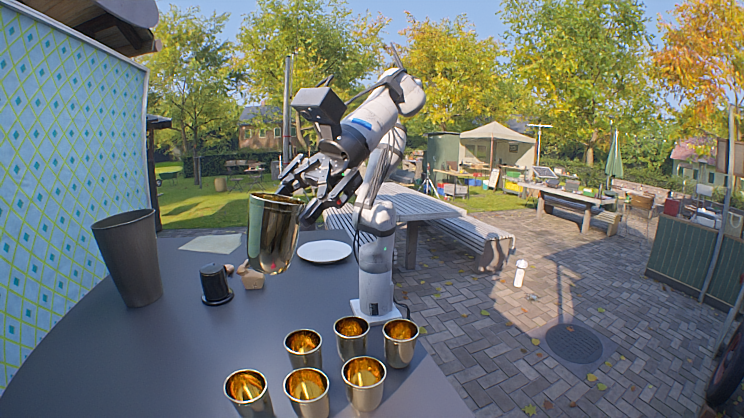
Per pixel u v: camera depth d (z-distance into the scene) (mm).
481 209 5954
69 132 473
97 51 522
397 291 2415
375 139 415
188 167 11960
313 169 387
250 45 17049
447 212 2391
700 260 1439
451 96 19691
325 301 804
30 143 272
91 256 620
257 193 348
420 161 10509
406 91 465
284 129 3614
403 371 522
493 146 14286
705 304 1247
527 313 1949
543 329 1707
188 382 396
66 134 457
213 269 726
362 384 460
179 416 303
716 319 952
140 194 1068
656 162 25811
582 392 1023
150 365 399
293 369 469
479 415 1054
